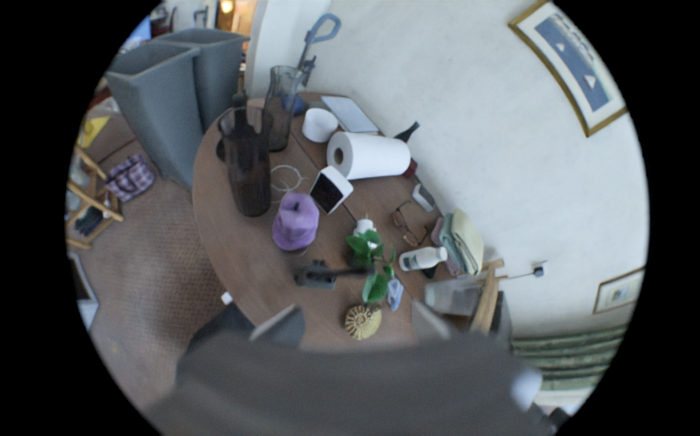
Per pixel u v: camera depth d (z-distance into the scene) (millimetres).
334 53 563
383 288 245
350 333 279
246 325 539
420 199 572
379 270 387
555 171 265
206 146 256
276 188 324
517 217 443
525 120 277
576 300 249
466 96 377
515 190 413
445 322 56
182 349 365
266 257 269
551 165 270
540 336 440
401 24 319
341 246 359
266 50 472
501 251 548
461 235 430
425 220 569
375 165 381
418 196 566
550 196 309
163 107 193
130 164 321
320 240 339
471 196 561
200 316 524
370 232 250
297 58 640
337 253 348
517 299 543
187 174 496
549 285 381
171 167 427
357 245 292
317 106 421
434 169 622
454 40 267
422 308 78
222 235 235
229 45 257
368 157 352
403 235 476
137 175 367
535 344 413
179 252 570
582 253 228
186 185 574
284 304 254
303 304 271
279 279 267
